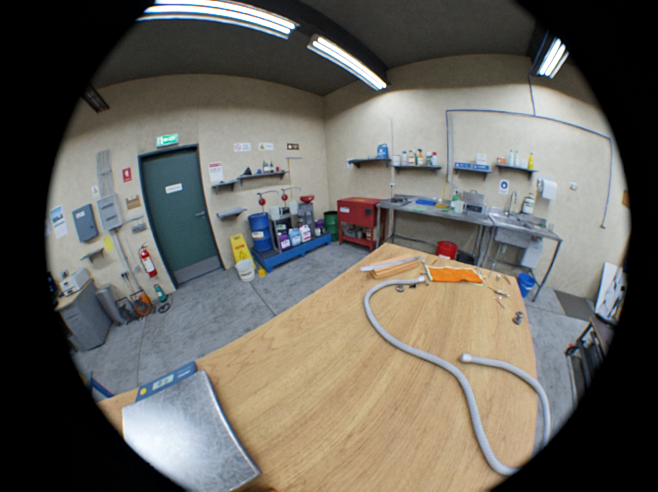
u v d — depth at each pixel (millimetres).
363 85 2309
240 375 266
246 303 1664
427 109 1816
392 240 2995
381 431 161
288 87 2353
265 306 1641
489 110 1188
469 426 112
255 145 2319
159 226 1510
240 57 1192
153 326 991
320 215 3856
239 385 241
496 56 686
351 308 506
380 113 2354
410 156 2151
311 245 2847
